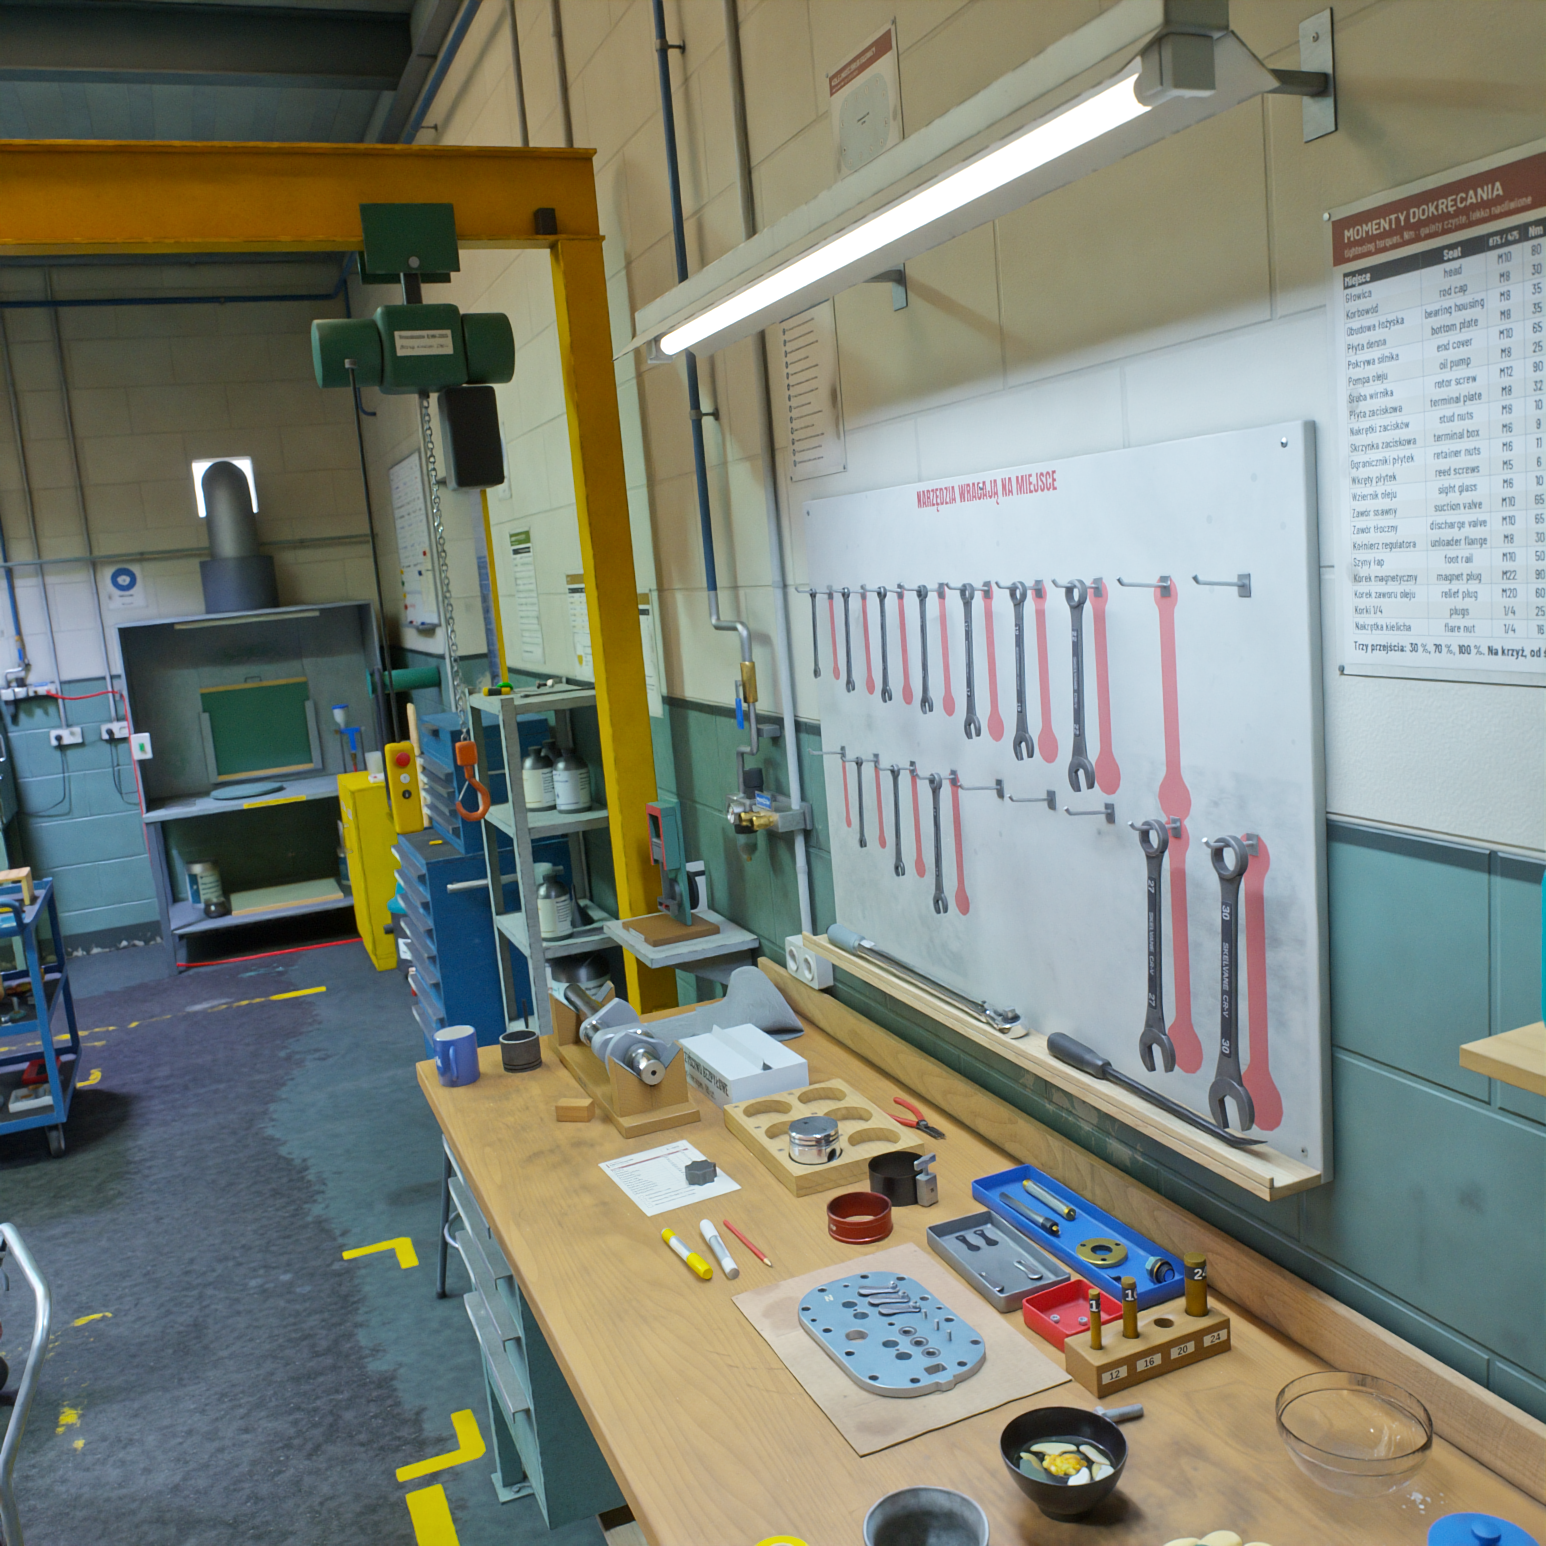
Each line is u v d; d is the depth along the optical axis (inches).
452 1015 170.51
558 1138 89.62
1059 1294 64.50
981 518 75.30
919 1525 48.54
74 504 285.09
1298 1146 58.93
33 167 106.80
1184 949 64.22
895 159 52.99
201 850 301.98
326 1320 137.70
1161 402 61.46
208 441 293.53
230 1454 116.96
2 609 282.06
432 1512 107.47
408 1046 218.49
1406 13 46.81
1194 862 62.77
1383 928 53.77
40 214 107.35
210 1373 129.75
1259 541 56.12
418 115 185.53
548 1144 88.81
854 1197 75.49
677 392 118.24
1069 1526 50.30
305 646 298.92
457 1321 135.49
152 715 288.76
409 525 259.73
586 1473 90.24
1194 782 62.00
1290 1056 58.64
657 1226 76.45
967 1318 64.33
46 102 218.15
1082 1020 73.03
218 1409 123.75
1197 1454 53.56
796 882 108.94
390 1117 189.69
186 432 291.70
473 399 119.47
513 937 157.73
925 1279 68.11
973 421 75.94
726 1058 93.59
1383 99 48.22
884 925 93.70
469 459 119.90
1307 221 52.24
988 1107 83.00
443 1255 139.45
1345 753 54.35
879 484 87.02
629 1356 63.98
